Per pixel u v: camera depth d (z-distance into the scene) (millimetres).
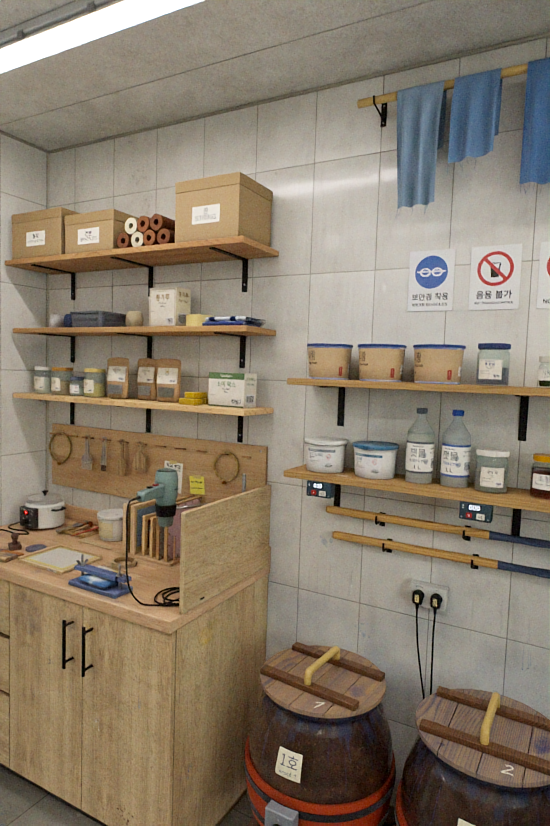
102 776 1886
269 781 1627
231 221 1946
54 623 1968
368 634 2036
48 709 2006
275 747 1629
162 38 1752
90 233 2276
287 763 1593
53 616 1968
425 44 1737
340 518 2068
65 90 2106
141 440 2502
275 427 2184
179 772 1782
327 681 1740
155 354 2461
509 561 1789
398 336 1929
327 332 2058
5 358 2593
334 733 1594
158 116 2298
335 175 2012
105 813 1888
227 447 2278
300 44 1759
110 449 2598
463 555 1806
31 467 2756
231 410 2014
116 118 2330
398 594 1974
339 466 1923
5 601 2097
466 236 1805
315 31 1690
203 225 2004
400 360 1806
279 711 1665
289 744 1608
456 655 1886
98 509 2680
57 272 2676
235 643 2034
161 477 1958
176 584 1972
